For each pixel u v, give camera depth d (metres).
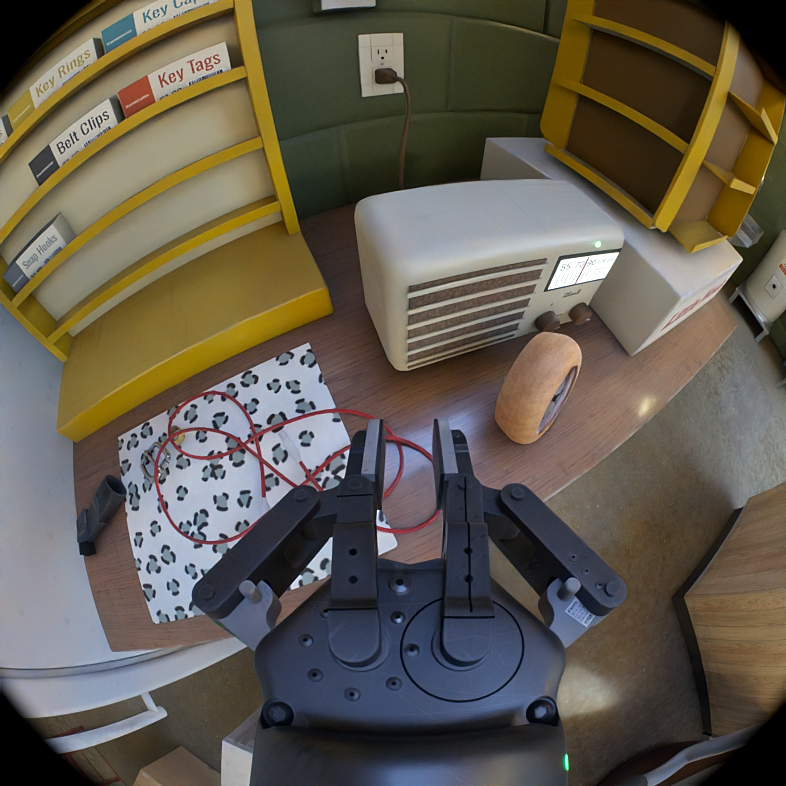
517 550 0.107
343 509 0.104
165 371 0.339
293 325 0.393
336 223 0.501
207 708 0.694
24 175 0.119
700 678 0.556
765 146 0.123
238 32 0.144
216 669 0.798
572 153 0.377
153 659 0.289
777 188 0.791
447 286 0.245
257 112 0.244
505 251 0.238
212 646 0.454
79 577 0.245
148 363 0.326
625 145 0.282
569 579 0.076
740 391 1.285
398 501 0.307
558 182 0.290
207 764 0.507
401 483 0.315
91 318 0.363
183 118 0.228
